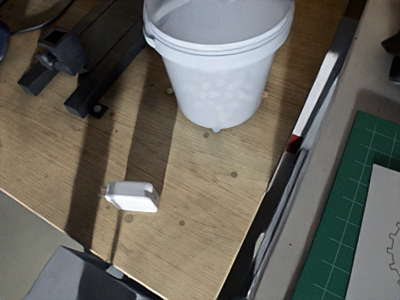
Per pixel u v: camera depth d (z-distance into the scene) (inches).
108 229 16.81
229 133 19.16
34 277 45.41
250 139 18.79
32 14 28.13
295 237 11.13
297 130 48.26
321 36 22.73
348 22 28.48
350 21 28.28
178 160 18.55
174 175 18.07
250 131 19.08
